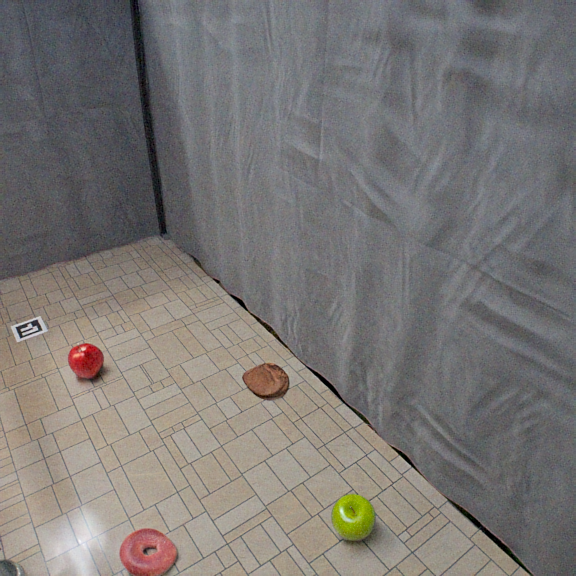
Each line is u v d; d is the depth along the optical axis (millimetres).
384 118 740
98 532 837
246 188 1172
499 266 657
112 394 1115
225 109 1141
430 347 830
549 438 685
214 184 1323
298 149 944
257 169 1110
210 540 835
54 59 1294
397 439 990
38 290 1457
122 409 1078
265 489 921
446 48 614
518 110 565
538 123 548
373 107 752
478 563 801
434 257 750
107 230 1636
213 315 1369
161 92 1399
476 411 779
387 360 930
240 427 1043
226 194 1275
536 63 525
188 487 921
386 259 847
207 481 933
